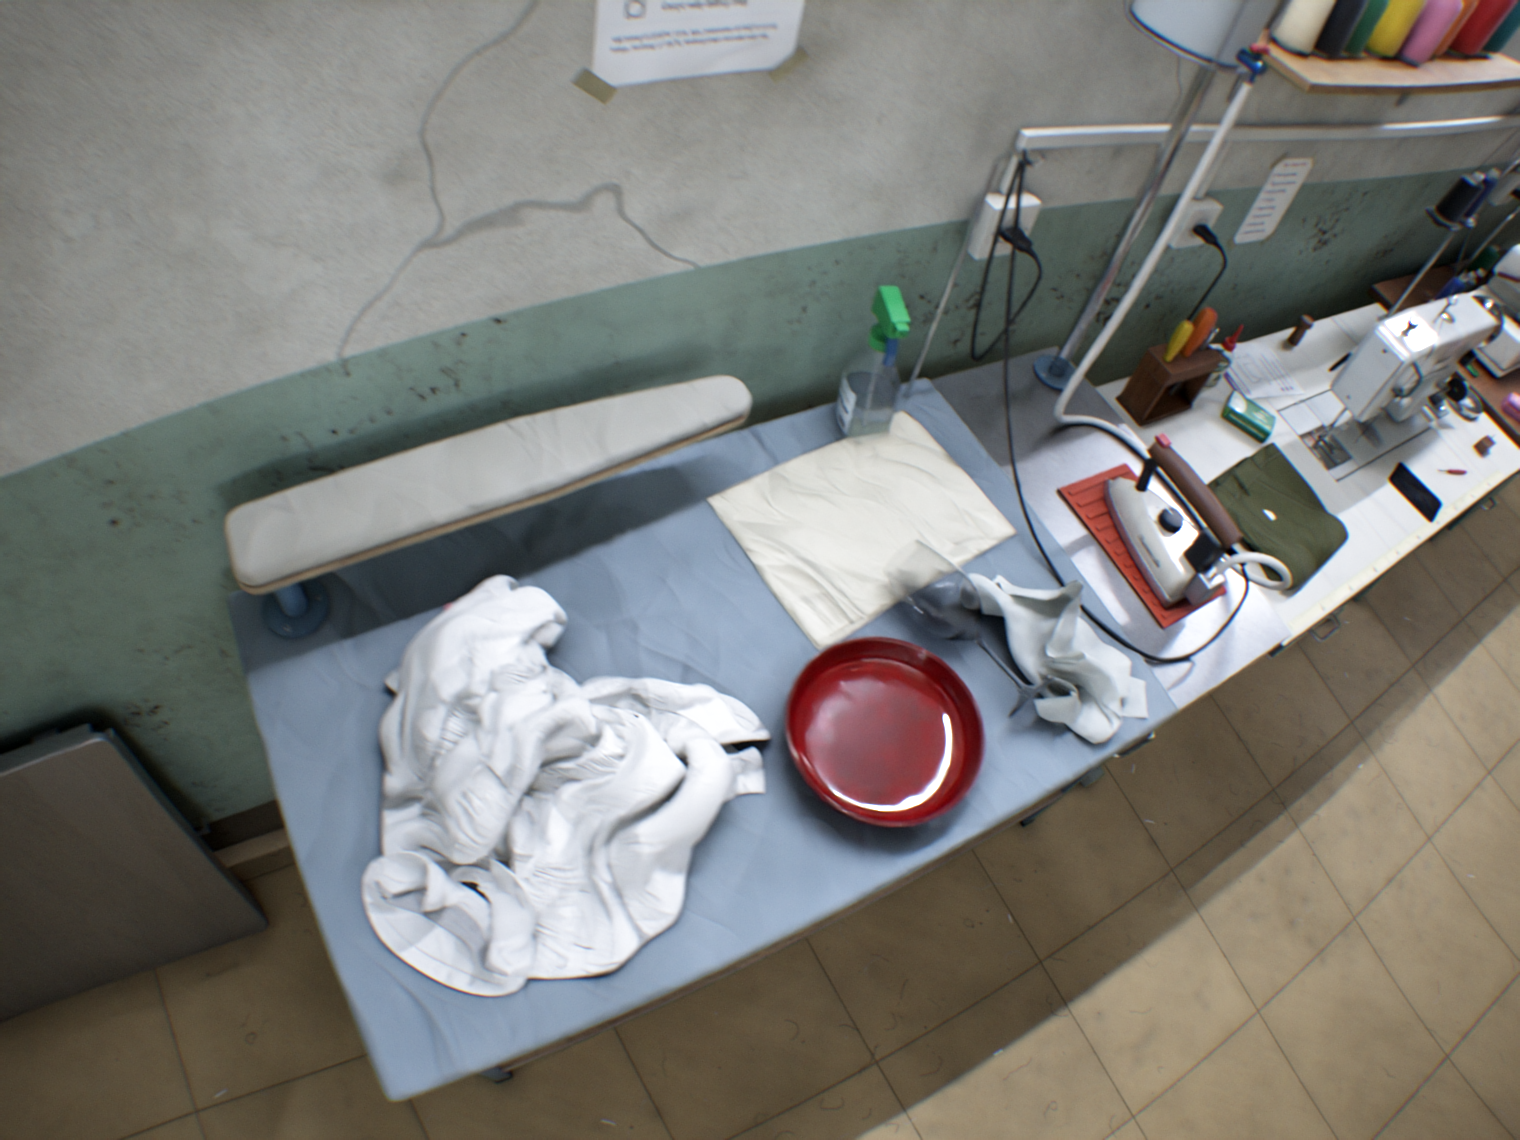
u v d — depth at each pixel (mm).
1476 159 1775
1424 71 1140
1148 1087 1569
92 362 716
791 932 881
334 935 807
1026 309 1414
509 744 826
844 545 1144
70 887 1189
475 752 817
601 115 796
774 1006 1609
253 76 597
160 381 778
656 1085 1499
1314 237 1695
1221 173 1334
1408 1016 1684
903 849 939
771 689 1024
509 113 748
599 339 1044
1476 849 1952
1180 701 1099
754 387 1259
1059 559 1183
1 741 1034
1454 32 1149
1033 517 1217
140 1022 1386
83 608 944
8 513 781
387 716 900
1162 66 1056
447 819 815
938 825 958
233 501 954
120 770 1092
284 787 880
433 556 1059
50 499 802
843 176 1003
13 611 882
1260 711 2112
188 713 1216
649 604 1063
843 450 1225
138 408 786
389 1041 759
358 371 906
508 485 945
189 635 1088
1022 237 1147
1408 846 1937
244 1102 1349
